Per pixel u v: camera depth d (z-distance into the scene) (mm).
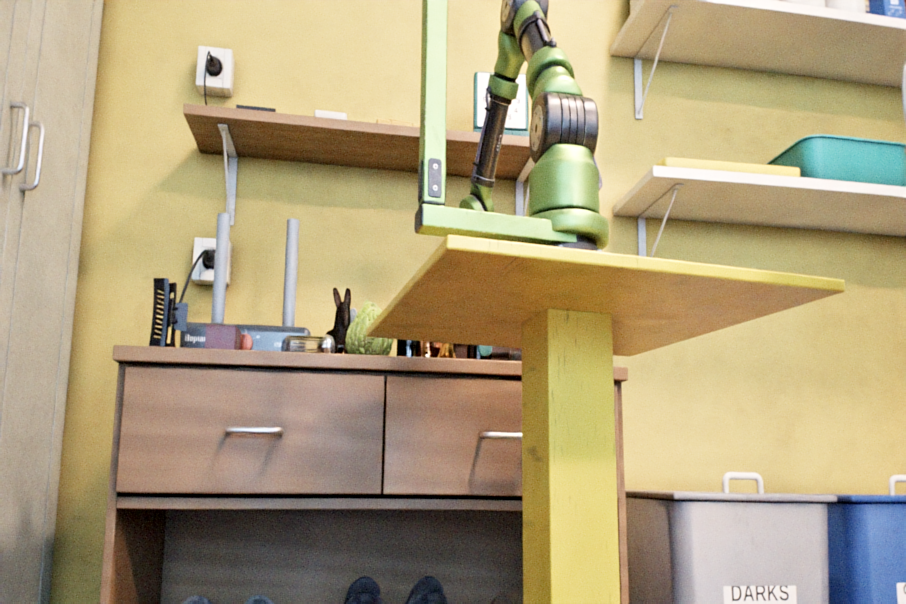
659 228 1973
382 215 1856
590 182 1052
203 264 1730
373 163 1837
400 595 1703
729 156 2039
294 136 1704
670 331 1140
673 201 1856
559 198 1037
